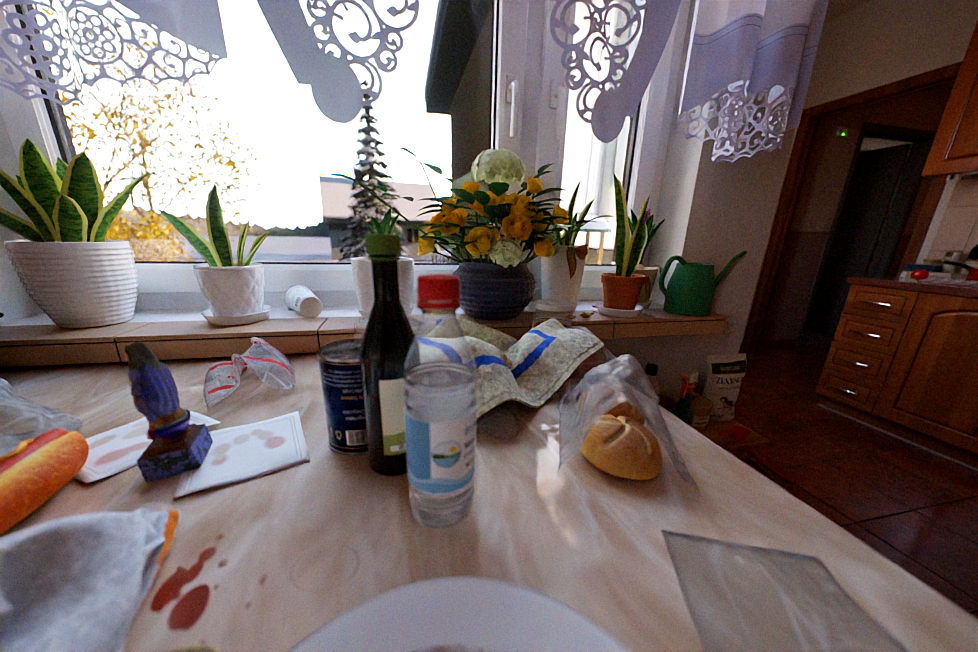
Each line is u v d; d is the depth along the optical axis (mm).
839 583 272
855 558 294
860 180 3781
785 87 763
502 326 817
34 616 212
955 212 2064
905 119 3160
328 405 400
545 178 972
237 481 364
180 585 257
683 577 273
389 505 338
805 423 2114
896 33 2276
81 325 687
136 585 229
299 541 296
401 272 793
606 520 327
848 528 1342
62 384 573
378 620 208
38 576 225
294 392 567
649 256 1140
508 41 854
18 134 707
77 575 227
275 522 315
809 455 1797
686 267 934
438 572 272
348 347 426
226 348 695
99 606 211
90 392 549
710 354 1145
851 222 3872
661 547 299
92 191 655
